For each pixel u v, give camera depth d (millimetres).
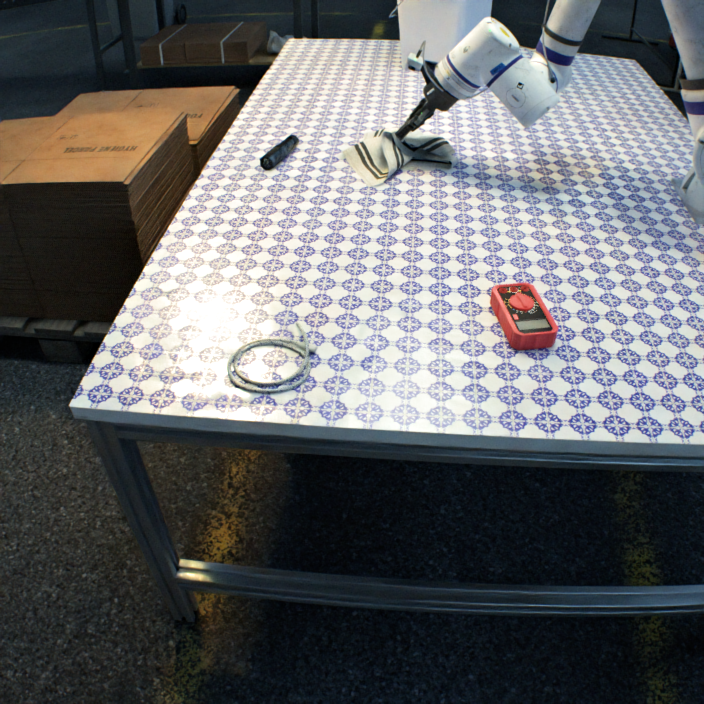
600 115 1789
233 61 3811
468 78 1328
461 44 1310
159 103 2470
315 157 1540
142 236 1814
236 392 956
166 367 995
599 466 935
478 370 990
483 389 960
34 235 1806
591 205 1378
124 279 1883
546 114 1774
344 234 1277
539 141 1627
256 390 952
